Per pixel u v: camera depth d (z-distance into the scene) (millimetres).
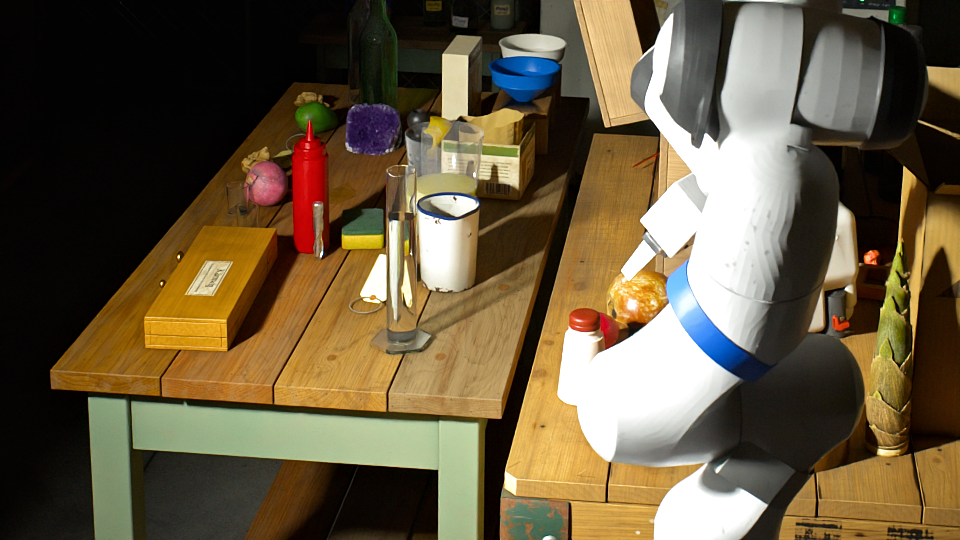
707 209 1413
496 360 2395
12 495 3535
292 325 2484
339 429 2371
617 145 3071
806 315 1439
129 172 5321
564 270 2541
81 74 5929
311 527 3039
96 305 4407
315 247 2707
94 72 5674
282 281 2629
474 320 2516
